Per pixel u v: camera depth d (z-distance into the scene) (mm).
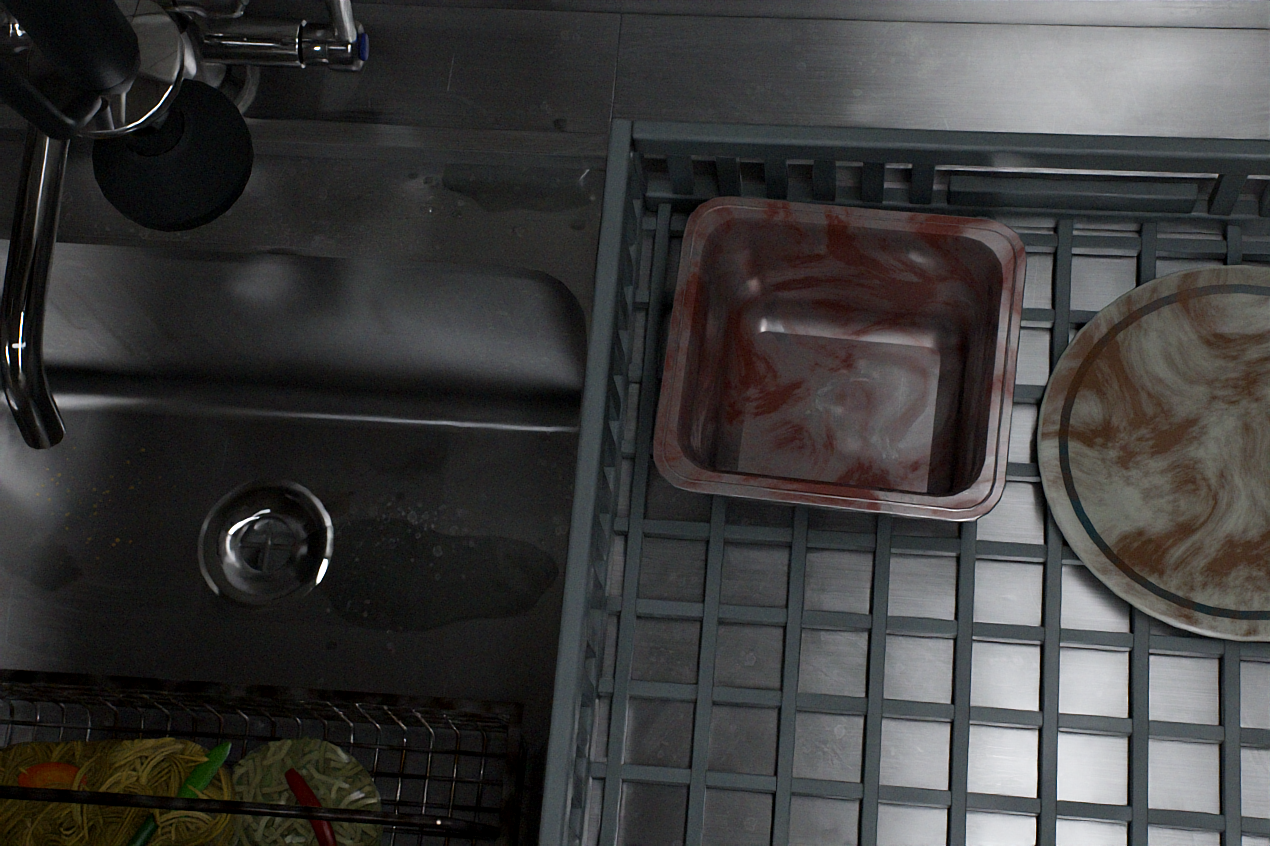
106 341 1444
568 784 1048
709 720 1135
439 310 1325
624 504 1190
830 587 1164
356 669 1455
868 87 1253
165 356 1463
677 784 1132
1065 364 1162
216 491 1504
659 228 1223
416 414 1502
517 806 1397
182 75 833
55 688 1394
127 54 816
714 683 1155
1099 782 1120
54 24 773
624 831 1135
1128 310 1169
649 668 1160
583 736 1102
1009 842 1115
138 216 907
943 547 1152
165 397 1523
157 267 1299
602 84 1270
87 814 1413
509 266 1240
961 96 1245
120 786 1419
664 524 1171
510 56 1282
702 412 1126
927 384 1179
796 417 1180
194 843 1401
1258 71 1232
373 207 1260
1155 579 1125
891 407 1177
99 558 1497
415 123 1274
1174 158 1117
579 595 1074
